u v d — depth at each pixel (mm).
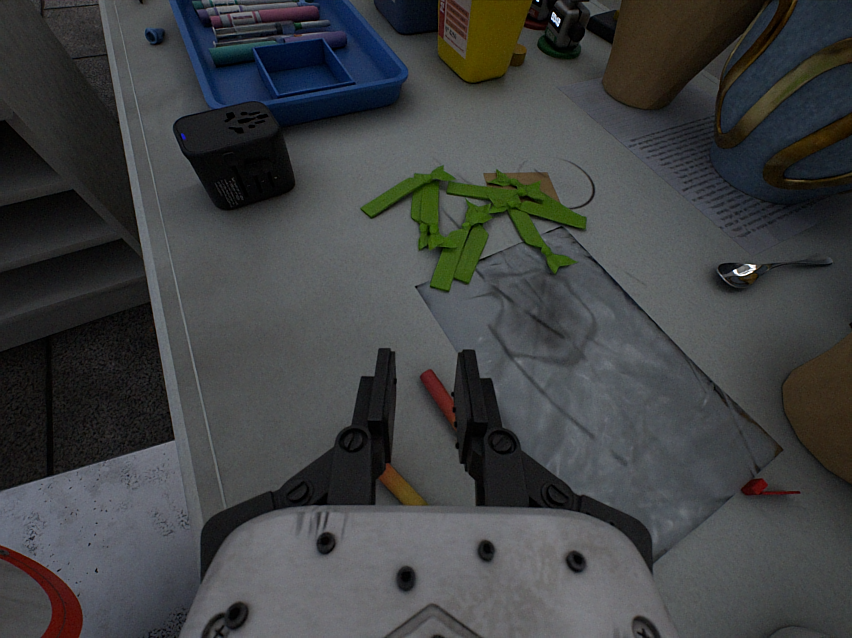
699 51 364
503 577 72
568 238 316
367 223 306
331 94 345
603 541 78
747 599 192
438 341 255
